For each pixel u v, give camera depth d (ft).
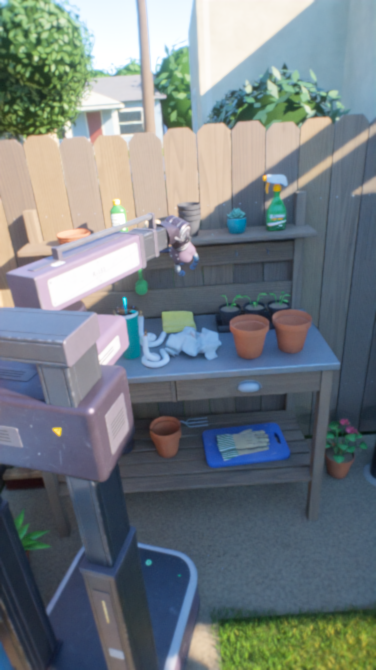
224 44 18.841
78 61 23.343
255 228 6.158
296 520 6.618
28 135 28.083
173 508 6.966
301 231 5.848
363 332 7.211
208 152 5.869
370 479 7.217
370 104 16.990
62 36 22.467
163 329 6.319
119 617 3.116
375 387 7.730
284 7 18.302
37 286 2.851
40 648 4.157
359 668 4.792
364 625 5.225
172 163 5.920
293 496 7.032
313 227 6.380
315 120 5.728
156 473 6.493
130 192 6.078
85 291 3.254
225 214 6.256
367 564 5.915
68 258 3.184
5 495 7.435
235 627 5.262
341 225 6.378
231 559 6.106
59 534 6.658
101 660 4.329
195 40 21.092
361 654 4.952
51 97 25.632
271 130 5.768
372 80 16.680
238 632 5.243
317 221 6.341
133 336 5.483
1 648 3.269
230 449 6.645
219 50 18.936
